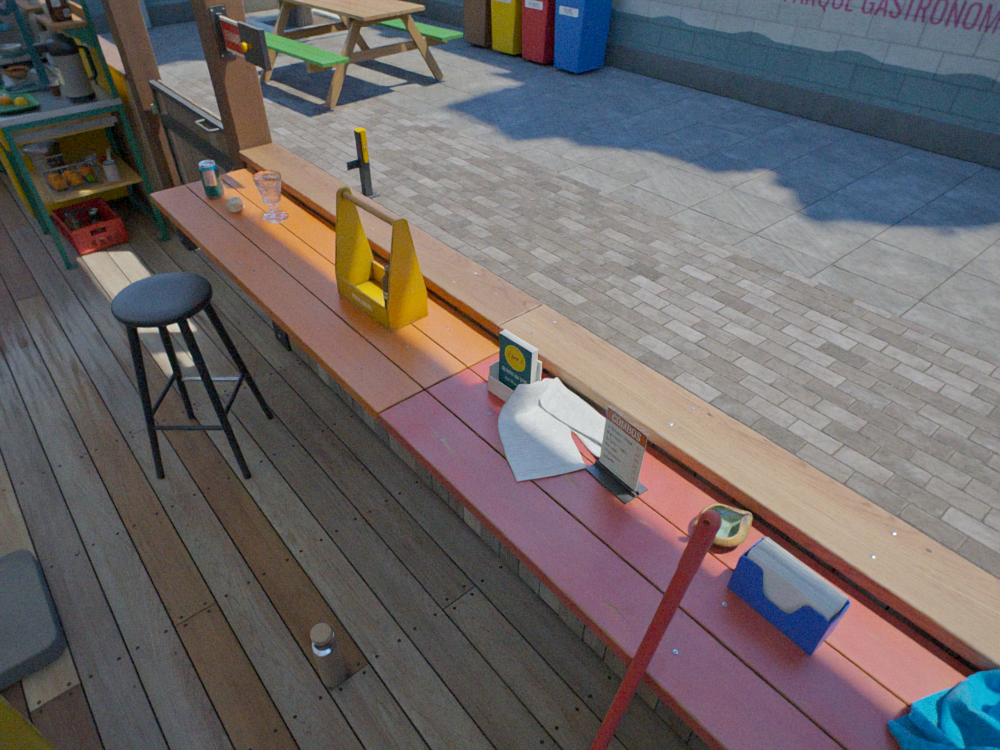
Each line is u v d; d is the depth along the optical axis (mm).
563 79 6839
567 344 1555
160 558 2282
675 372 3052
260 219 2202
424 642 2032
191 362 3145
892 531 1125
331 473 2582
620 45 6982
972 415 2808
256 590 2180
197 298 2214
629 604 1079
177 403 2914
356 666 1975
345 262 1784
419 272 1645
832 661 1001
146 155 3901
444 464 1326
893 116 5264
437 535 2345
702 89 6457
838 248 3962
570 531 1194
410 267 1616
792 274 3731
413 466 2553
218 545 2322
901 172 4856
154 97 3412
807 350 3175
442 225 4252
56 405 2913
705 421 1344
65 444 2722
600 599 1087
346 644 2030
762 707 949
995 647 964
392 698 1901
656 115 5911
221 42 2328
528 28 7098
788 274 3732
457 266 1846
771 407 2858
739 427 1330
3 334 3342
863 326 3325
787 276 3721
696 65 6402
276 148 2577
